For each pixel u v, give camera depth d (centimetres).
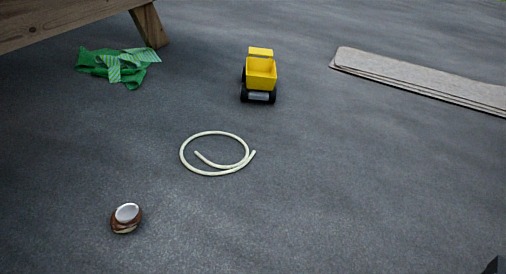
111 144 100.2
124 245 72.9
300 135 117.2
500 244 86.8
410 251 81.5
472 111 152.0
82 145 98.1
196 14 217.8
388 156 113.7
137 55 150.4
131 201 83.3
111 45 160.1
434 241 85.0
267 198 90.3
